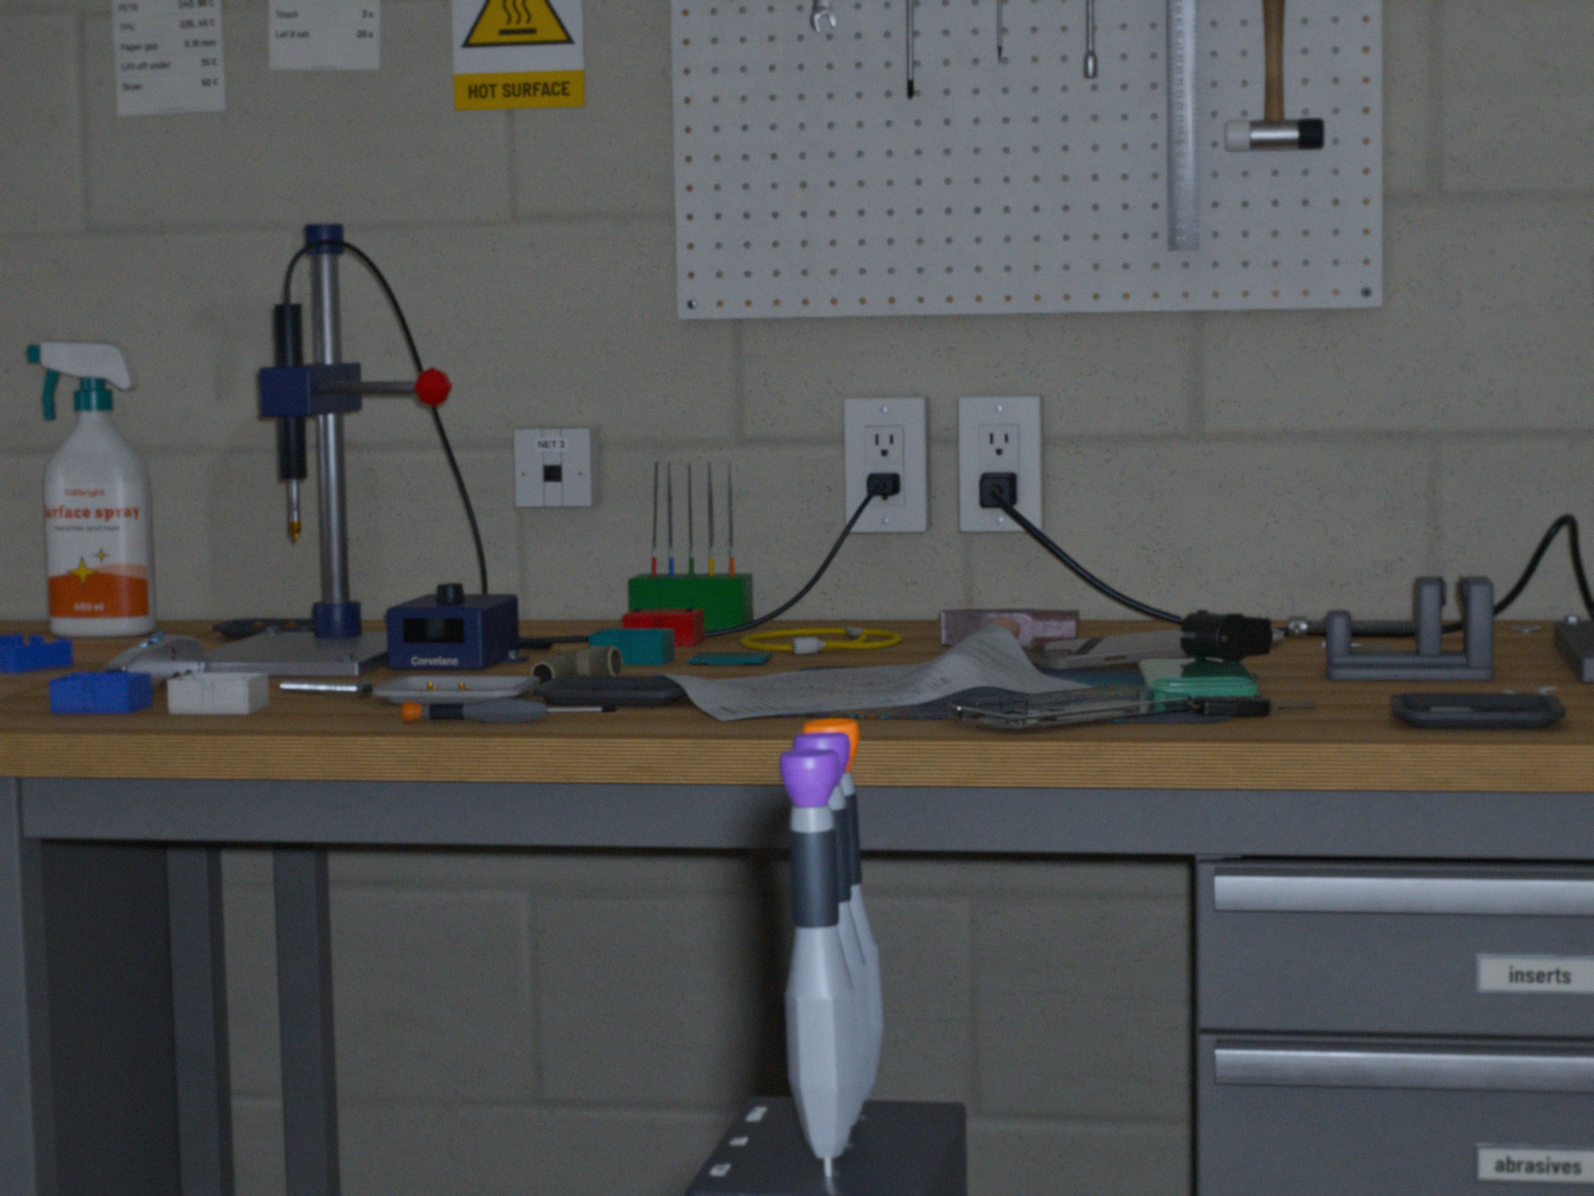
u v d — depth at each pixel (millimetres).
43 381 2700
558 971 2672
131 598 2556
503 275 2614
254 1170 2744
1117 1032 2589
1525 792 1854
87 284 2683
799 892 708
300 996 2659
